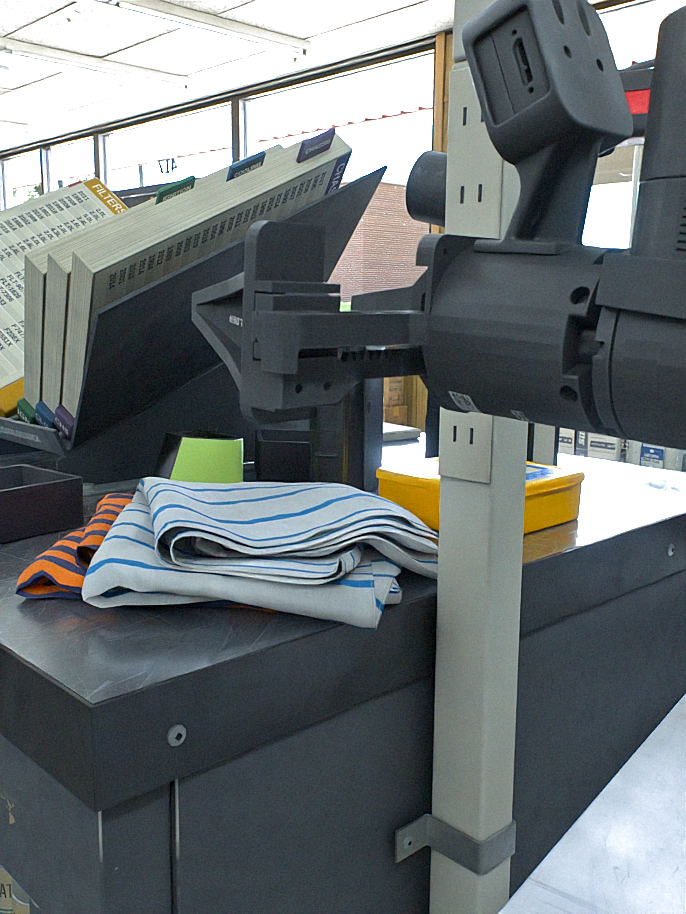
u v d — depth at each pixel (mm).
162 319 722
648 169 240
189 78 6053
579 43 273
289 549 533
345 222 846
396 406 5329
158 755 417
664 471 944
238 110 6453
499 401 284
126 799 408
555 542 661
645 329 240
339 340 266
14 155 9119
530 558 619
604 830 457
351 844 525
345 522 574
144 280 708
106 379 738
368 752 525
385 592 503
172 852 440
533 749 649
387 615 514
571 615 661
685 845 446
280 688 464
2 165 9453
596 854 437
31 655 444
